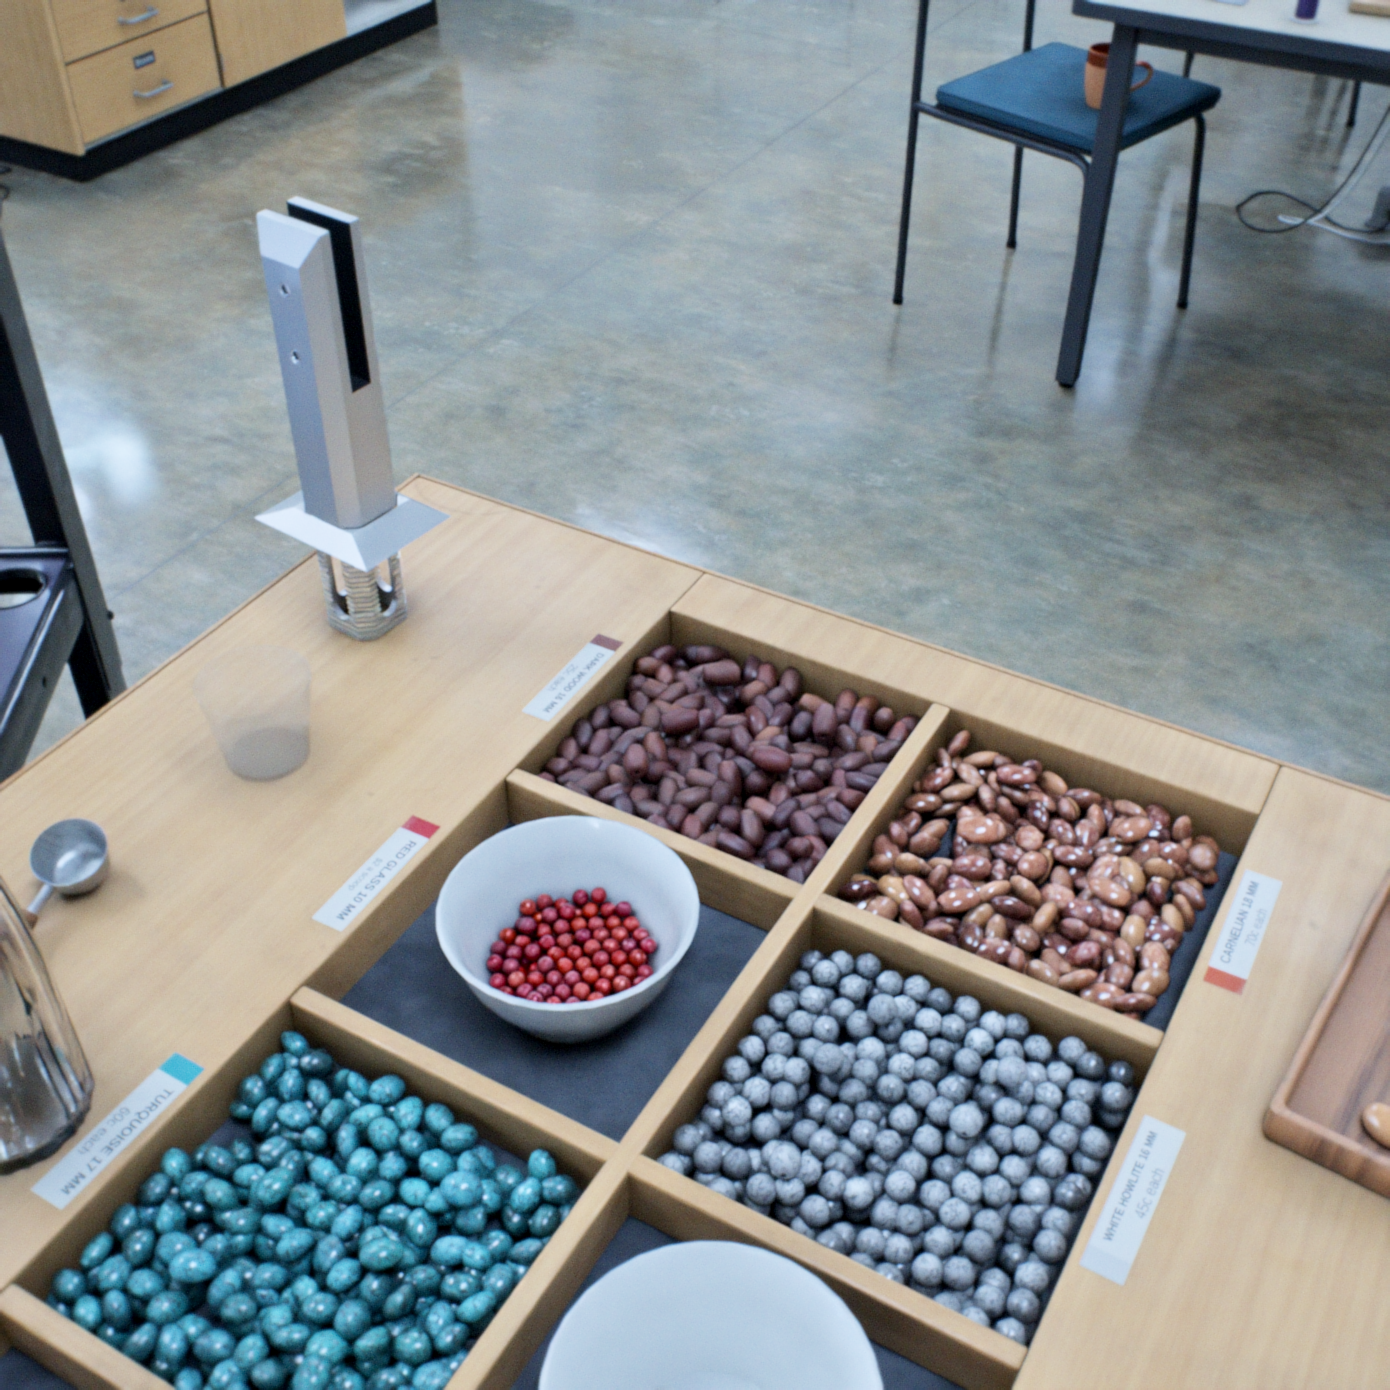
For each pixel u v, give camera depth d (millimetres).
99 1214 751
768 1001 853
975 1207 765
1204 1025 822
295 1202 758
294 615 1086
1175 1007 879
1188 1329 694
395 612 1072
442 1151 779
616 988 859
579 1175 780
